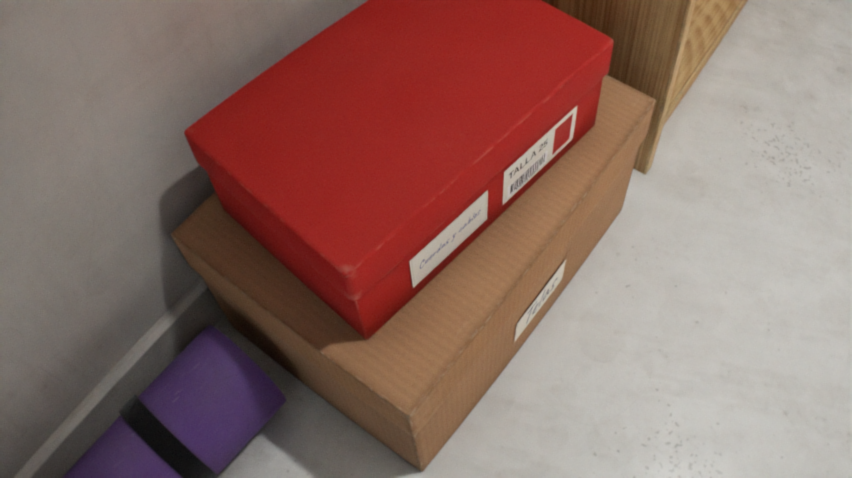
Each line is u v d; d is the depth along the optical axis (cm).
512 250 60.4
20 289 53.7
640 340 75.3
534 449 69.5
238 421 64.6
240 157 53.5
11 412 58.7
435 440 65.9
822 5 106.1
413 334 56.7
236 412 64.4
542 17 60.4
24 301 54.7
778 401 69.8
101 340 65.8
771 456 66.5
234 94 57.3
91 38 48.2
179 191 65.5
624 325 76.4
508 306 60.2
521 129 54.3
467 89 55.9
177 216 67.0
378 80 57.1
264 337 70.2
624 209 84.8
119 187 58.6
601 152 65.7
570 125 62.6
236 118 55.8
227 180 54.2
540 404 72.2
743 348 73.6
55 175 51.8
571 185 63.8
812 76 96.4
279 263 61.0
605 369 73.8
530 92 55.4
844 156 87.6
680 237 82.1
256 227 59.1
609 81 70.8
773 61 98.3
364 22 61.3
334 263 47.7
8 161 47.1
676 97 82.8
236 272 60.8
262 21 63.0
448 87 56.2
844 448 65.8
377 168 52.0
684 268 79.8
